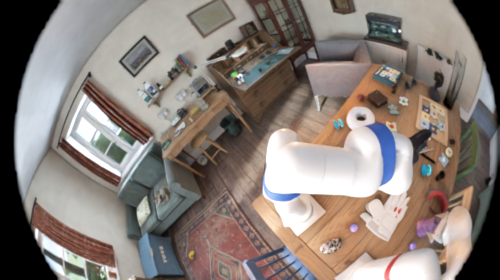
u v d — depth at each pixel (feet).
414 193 1.287
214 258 4.385
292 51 5.198
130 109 4.954
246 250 4.187
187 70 5.395
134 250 4.145
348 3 3.481
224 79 5.697
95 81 3.300
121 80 4.138
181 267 4.560
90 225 2.818
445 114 1.265
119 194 5.130
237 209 5.280
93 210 3.529
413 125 1.759
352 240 1.493
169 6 3.646
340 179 0.604
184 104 6.435
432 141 1.383
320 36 6.780
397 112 2.051
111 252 2.807
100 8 1.062
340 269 1.312
